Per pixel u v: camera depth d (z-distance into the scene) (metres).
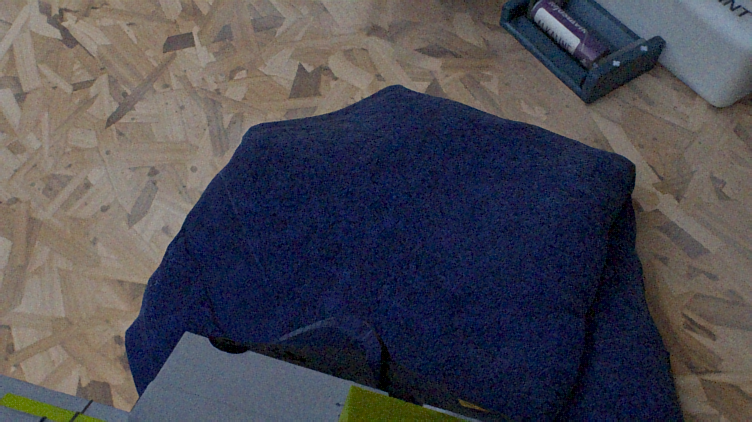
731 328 0.288
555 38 0.365
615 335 0.259
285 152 0.314
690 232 0.314
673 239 0.312
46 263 0.304
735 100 0.346
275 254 0.293
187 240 0.293
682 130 0.348
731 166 0.335
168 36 0.385
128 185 0.328
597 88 0.347
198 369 0.120
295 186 0.306
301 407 0.119
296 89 0.363
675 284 0.299
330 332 0.206
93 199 0.323
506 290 0.270
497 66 0.373
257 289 0.285
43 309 0.292
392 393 0.171
